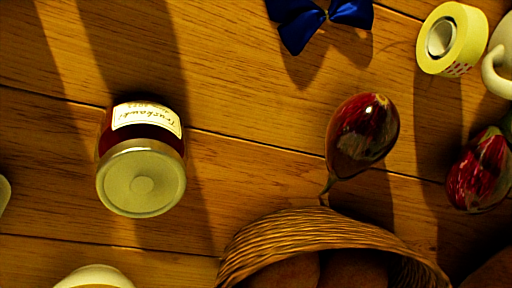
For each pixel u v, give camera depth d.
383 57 0.382
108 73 0.340
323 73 0.378
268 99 0.381
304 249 0.373
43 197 0.387
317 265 0.460
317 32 0.357
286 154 0.416
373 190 0.465
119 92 0.350
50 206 0.393
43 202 0.389
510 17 0.376
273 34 0.350
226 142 0.395
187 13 0.328
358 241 0.386
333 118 0.374
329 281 0.476
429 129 0.436
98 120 0.359
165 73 0.349
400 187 0.471
